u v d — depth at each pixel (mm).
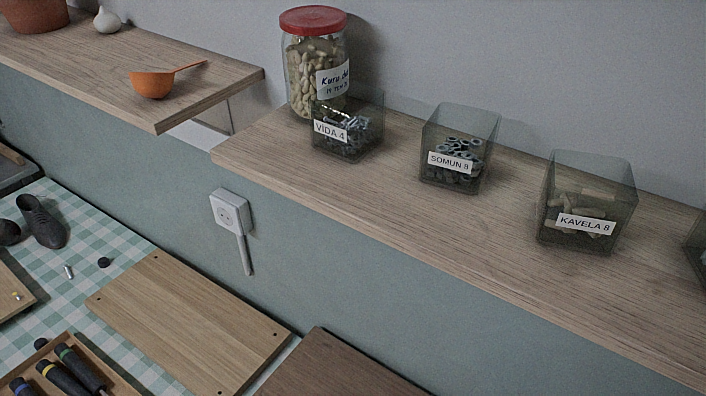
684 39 439
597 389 745
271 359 1189
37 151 1749
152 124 655
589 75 503
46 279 1409
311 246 1006
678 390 656
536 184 544
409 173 562
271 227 1060
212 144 1016
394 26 607
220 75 769
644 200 520
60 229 1535
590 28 479
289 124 650
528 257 457
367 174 561
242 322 1250
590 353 713
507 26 525
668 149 497
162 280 1363
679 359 372
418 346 974
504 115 585
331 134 566
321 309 1131
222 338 1213
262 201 1023
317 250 1000
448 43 576
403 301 920
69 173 1672
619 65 481
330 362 1081
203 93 722
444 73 602
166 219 1386
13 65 834
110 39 892
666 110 479
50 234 1506
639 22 452
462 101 608
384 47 633
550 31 502
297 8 614
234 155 594
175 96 715
